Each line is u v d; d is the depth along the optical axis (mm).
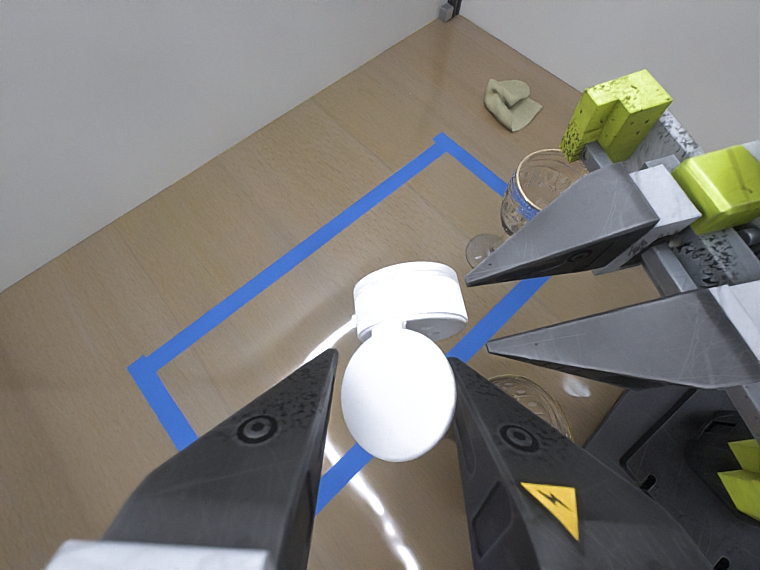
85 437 311
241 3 321
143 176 381
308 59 420
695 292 78
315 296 362
